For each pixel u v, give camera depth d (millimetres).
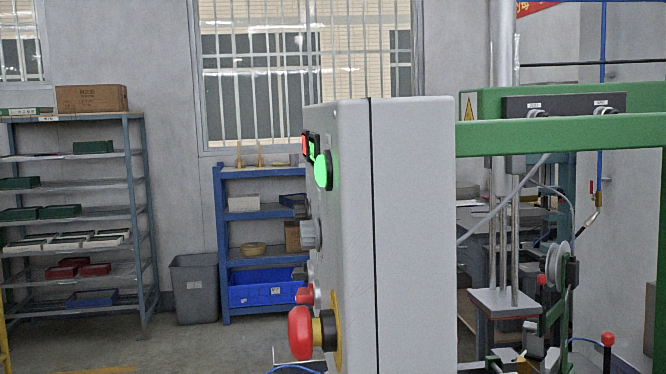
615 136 466
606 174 2029
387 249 344
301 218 579
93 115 3515
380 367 355
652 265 1811
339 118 330
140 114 3953
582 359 1514
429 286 351
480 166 4460
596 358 2160
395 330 352
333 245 390
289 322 391
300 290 535
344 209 338
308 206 577
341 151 333
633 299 1917
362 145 333
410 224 344
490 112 853
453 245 350
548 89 859
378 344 352
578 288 2260
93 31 3958
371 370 354
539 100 839
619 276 1987
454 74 4330
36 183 3686
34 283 3645
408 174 339
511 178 911
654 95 883
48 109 3810
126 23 3978
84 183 3814
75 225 4127
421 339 356
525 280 2459
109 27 3968
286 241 4008
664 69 1707
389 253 345
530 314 909
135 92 4051
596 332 2150
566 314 1269
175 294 3935
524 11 3715
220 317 4113
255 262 3919
